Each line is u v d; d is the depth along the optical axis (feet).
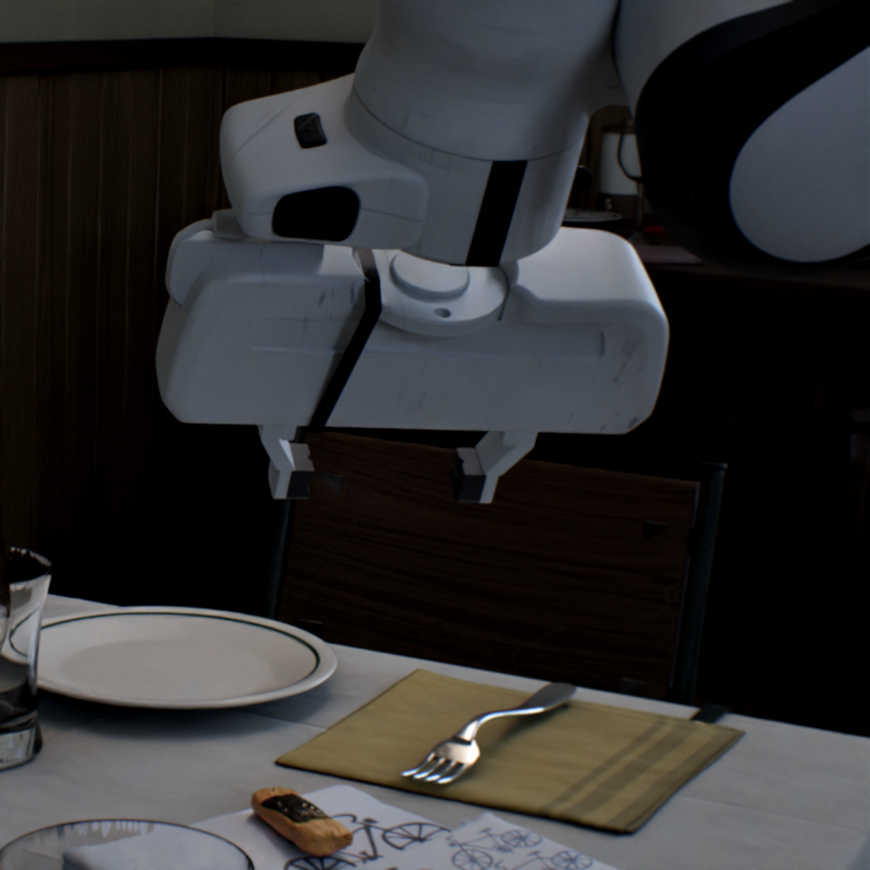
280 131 2.913
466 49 2.703
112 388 14.774
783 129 2.449
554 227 2.916
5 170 13.469
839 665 11.284
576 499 5.699
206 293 2.972
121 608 4.838
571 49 2.714
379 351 3.058
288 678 4.465
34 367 13.960
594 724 4.336
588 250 3.095
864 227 2.511
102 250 14.496
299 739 4.228
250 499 15.750
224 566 15.423
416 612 5.880
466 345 3.070
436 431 12.678
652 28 2.631
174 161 15.176
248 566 15.439
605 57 2.799
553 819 3.859
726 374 14.059
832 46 2.424
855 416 11.075
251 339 3.027
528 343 3.079
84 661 4.591
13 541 13.936
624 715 4.390
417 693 4.488
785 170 2.463
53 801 3.883
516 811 3.880
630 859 3.692
